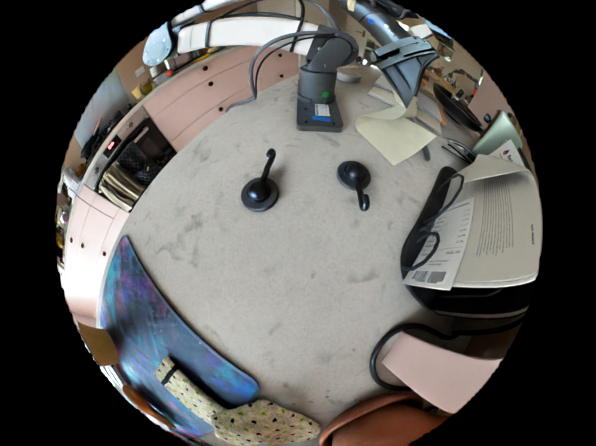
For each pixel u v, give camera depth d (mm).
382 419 55
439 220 148
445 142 223
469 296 80
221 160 192
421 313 129
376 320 130
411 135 211
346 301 137
